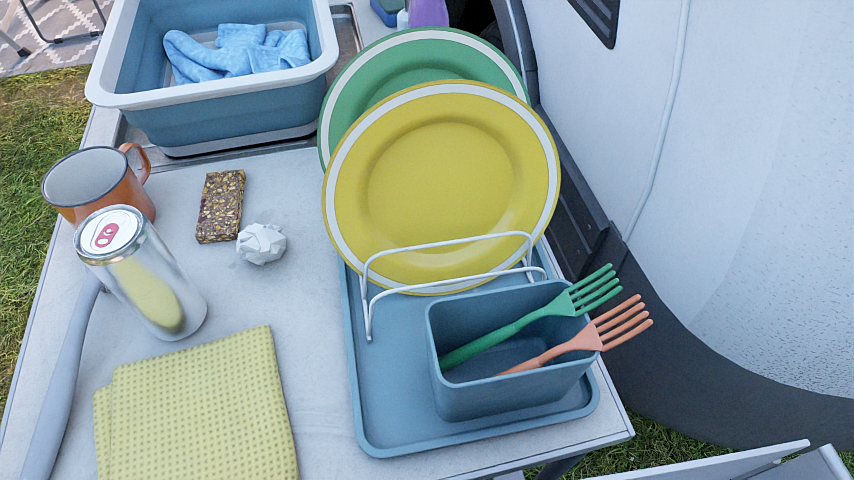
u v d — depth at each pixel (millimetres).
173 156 659
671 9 478
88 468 396
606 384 447
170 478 383
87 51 2163
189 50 740
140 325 479
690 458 1129
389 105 383
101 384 441
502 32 855
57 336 469
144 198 539
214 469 388
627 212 630
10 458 398
